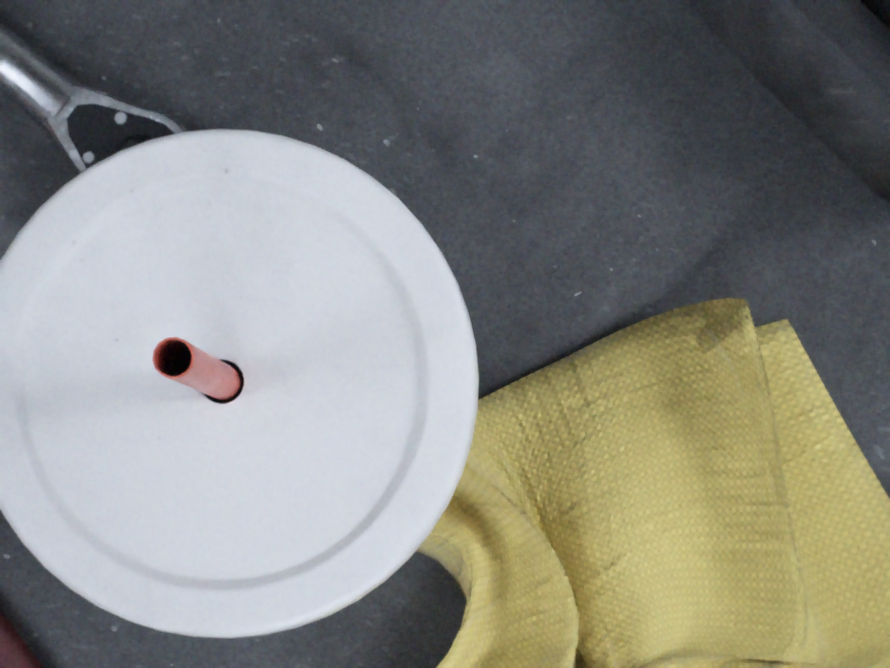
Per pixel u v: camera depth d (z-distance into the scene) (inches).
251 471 19.01
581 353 25.95
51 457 19.04
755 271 26.13
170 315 19.11
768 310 26.10
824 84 25.05
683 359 25.66
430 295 19.00
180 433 19.04
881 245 26.13
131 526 19.00
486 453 25.53
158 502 19.01
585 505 25.18
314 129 26.31
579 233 26.18
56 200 19.10
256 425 19.04
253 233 19.14
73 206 19.09
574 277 26.15
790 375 26.00
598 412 25.54
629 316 26.11
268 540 18.97
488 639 25.10
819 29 24.94
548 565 24.76
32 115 25.96
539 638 24.84
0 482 18.95
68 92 25.80
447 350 18.97
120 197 19.09
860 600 25.61
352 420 19.03
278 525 18.98
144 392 19.07
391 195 19.09
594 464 25.28
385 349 19.06
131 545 18.98
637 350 25.83
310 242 19.13
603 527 25.05
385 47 26.36
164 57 26.39
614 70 26.30
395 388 19.04
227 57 26.38
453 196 26.23
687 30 26.32
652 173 26.22
